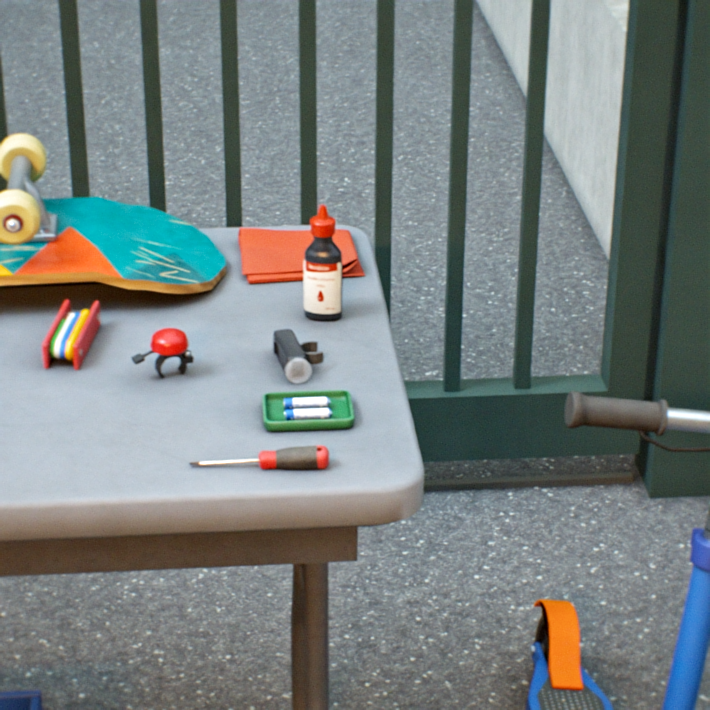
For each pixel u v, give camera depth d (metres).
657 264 2.920
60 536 1.613
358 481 1.629
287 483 1.625
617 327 2.906
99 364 1.827
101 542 1.668
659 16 2.675
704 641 1.962
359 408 1.749
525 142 2.783
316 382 1.795
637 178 2.791
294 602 2.212
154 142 2.717
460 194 2.797
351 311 1.938
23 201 1.866
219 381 1.796
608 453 3.013
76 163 2.721
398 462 1.659
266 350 1.856
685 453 2.990
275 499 1.615
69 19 2.621
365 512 1.629
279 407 1.743
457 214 2.812
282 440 1.693
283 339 1.821
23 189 1.932
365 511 1.628
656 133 2.759
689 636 1.961
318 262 1.884
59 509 1.601
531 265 2.863
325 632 1.893
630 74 2.725
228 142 2.727
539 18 2.679
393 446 1.684
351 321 1.916
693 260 2.829
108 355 1.845
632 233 2.833
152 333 1.890
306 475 1.638
